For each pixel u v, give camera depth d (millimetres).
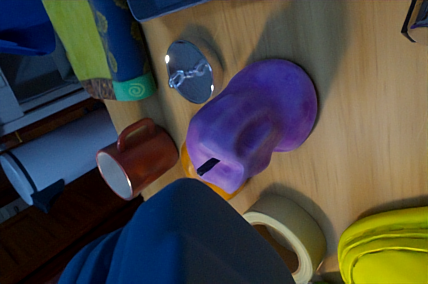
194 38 360
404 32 202
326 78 287
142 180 457
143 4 372
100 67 468
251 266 52
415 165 270
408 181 280
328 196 346
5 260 2217
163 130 493
